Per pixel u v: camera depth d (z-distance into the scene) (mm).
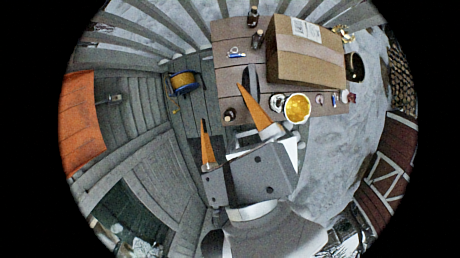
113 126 353
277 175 77
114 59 237
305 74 220
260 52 320
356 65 198
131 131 505
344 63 190
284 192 69
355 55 171
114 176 264
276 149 88
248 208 79
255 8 188
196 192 1177
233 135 834
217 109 911
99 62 140
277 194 73
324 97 351
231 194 94
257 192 84
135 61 408
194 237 798
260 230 60
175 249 400
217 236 120
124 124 448
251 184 90
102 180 171
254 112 120
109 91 305
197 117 939
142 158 530
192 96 883
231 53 325
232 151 584
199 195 1311
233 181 104
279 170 77
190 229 808
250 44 312
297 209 264
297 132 888
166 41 393
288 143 528
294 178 84
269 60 287
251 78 263
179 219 687
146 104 668
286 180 72
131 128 506
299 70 218
